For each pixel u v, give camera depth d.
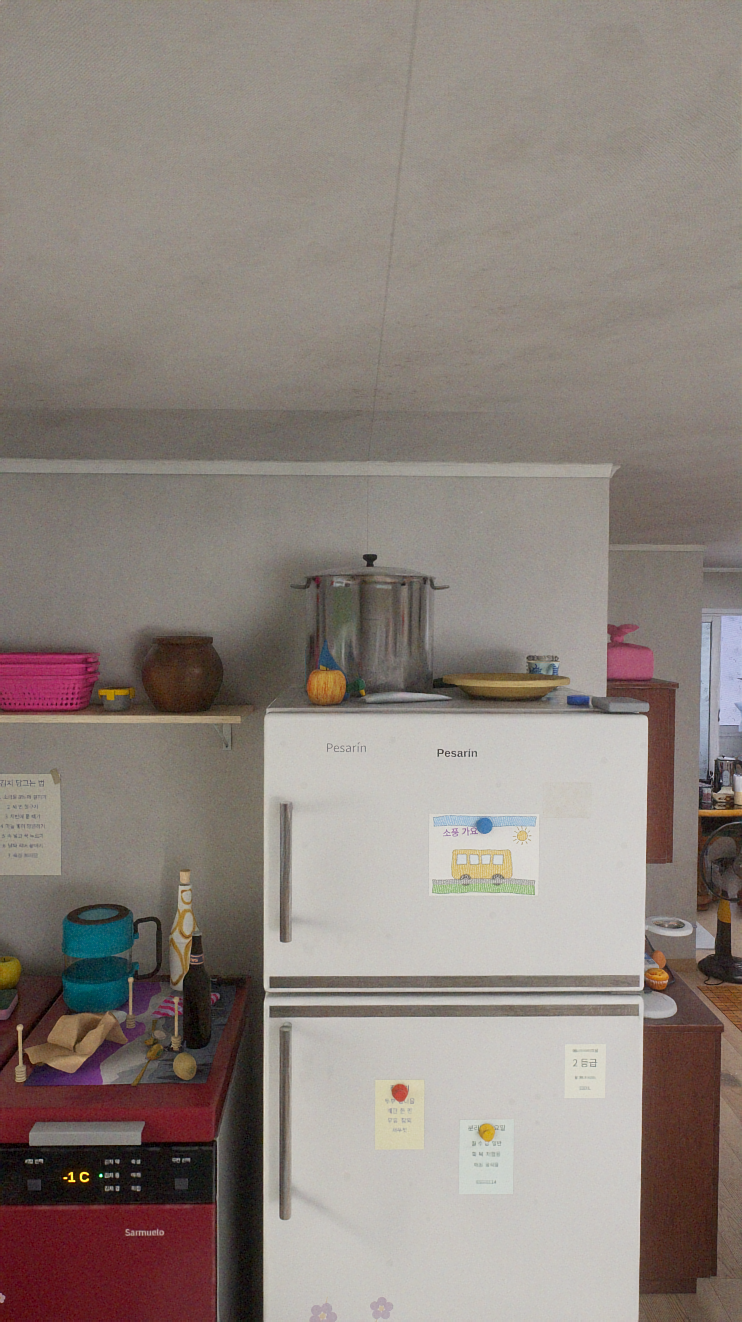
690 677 4.682
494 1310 1.619
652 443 2.039
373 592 1.860
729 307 1.159
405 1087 1.595
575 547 2.323
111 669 2.310
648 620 4.667
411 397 1.632
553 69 0.662
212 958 2.343
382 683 1.871
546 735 1.583
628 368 1.439
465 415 1.772
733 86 0.682
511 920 1.594
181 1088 1.689
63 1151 1.613
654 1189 2.425
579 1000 1.603
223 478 2.298
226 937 2.342
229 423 1.855
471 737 1.580
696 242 0.961
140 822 2.326
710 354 1.362
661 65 0.656
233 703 2.320
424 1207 1.610
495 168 0.807
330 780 1.578
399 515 2.311
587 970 1.600
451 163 0.798
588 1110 1.609
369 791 1.580
